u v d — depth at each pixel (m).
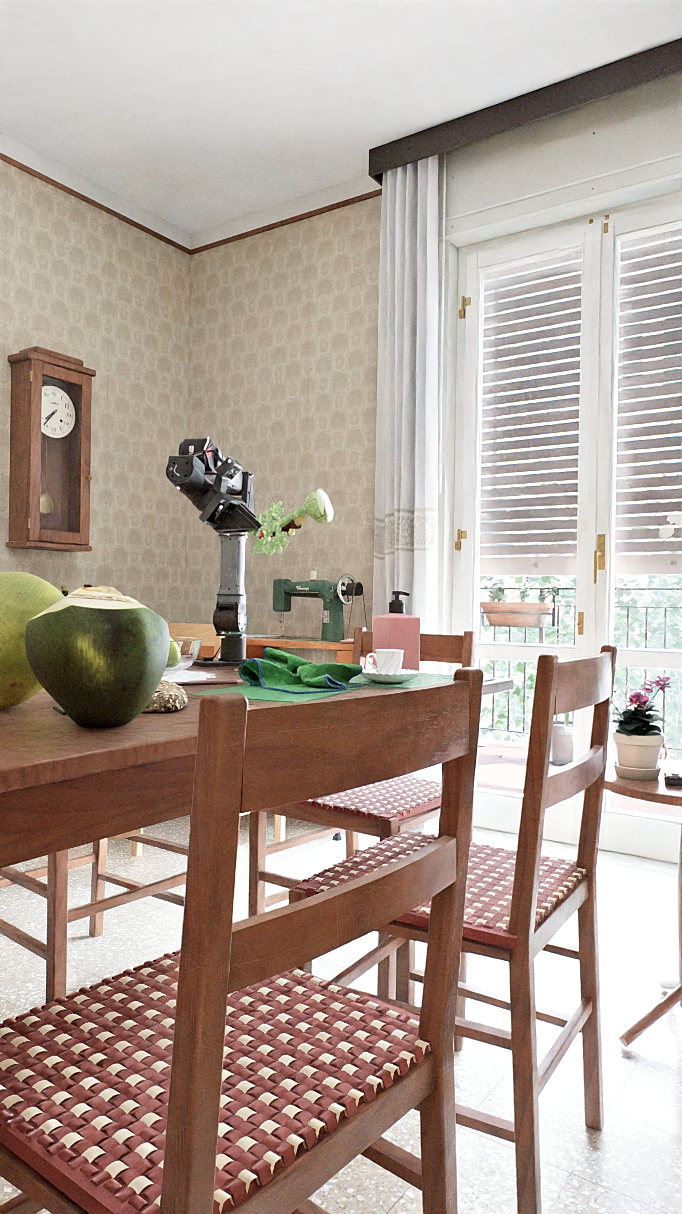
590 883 1.446
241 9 2.614
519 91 3.007
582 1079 1.595
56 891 1.691
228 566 1.956
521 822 1.150
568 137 3.080
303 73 2.925
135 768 0.953
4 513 3.367
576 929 2.337
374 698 0.692
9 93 3.069
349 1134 0.748
